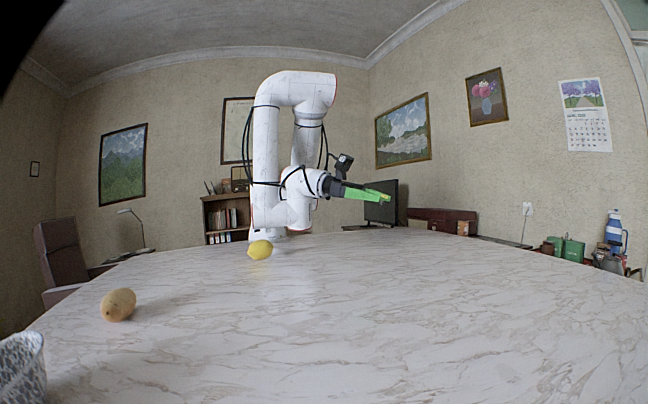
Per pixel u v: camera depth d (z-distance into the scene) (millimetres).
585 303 291
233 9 1187
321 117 676
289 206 696
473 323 283
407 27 1726
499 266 531
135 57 1216
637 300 254
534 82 972
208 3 979
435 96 1800
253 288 420
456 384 182
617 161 664
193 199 2214
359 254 674
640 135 476
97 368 146
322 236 1014
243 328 280
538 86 959
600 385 127
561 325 244
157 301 341
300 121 676
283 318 311
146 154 1824
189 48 1556
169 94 1743
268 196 658
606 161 729
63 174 1237
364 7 1445
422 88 1913
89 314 251
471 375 190
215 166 2240
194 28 1255
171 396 150
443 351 232
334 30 1841
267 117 582
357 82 2660
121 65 1191
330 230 2990
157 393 148
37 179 809
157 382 161
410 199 2411
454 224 1487
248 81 2119
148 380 160
